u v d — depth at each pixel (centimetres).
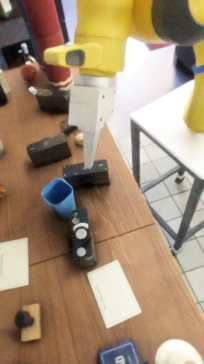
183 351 43.6
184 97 100.5
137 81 240.0
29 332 49.6
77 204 67.3
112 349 46.5
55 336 50.4
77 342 49.3
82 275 56.5
